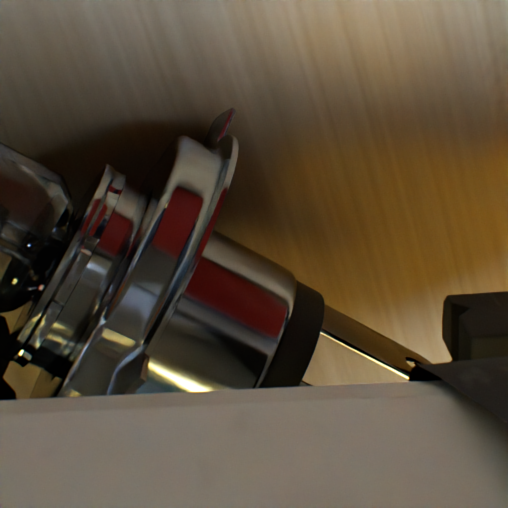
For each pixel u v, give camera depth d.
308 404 0.087
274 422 0.085
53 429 0.085
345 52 0.153
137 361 0.115
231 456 0.080
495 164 0.166
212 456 0.080
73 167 0.150
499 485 0.075
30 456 0.081
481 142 0.164
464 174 0.165
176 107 0.150
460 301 0.137
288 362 0.130
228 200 0.158
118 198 0.129
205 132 0.153
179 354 0.127
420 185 0.164
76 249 0.124
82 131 0.149
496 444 0.080
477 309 0.134
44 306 0.124
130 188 0.133
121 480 0.077
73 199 0.152
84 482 0.077
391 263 0.168
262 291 0.131
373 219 0.165
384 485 0.075
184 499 0.075
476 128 0.162
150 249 0.119
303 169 0.159
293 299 0.133
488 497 0.074
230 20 0.147
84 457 0.081
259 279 0.132
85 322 0.125
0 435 0.084
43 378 0.139
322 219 0.163
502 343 0.126
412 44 0.155
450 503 0.073
